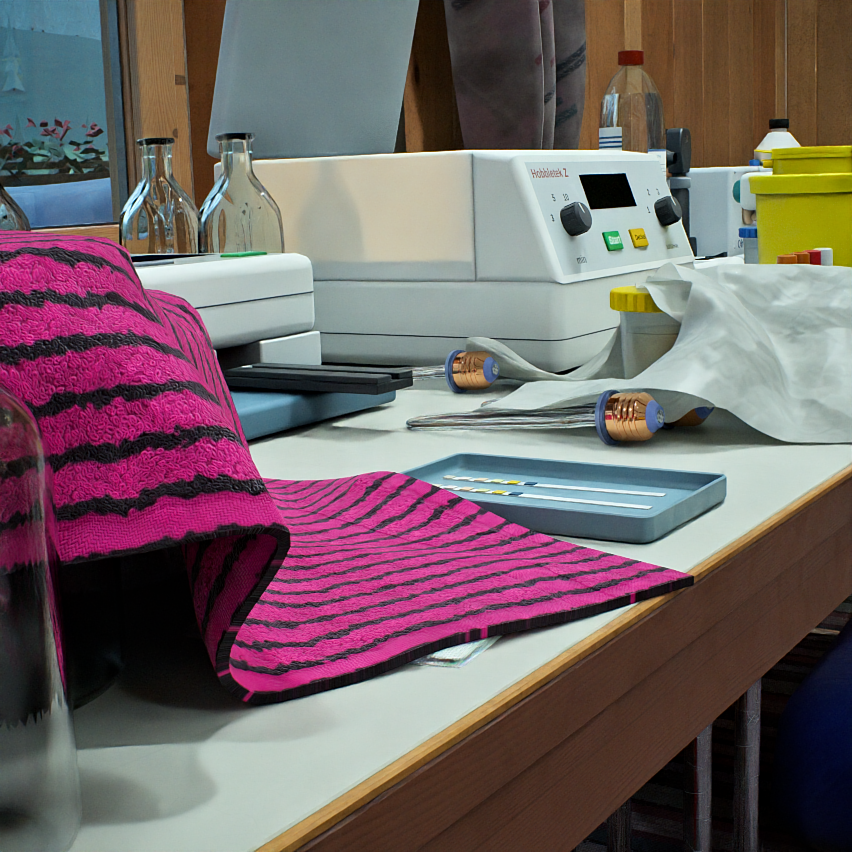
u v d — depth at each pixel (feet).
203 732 1.257
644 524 1.833
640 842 6.247
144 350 1.205
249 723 1.275
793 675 8.245
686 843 4.561
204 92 6.726
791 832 5.996
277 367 2.871
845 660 6.265
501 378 3.419
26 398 1.135
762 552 1.910
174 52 6.685
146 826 1.073
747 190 5.445
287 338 3.031
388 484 2.028
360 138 4.243
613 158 3.718
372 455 2.512
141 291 1.331
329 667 1.376
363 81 4.167
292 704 1.319
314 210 3.591
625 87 8.614
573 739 1.468
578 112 6.808
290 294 3.027
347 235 3.550
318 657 1.399
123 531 1.166
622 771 1.581
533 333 3.314
